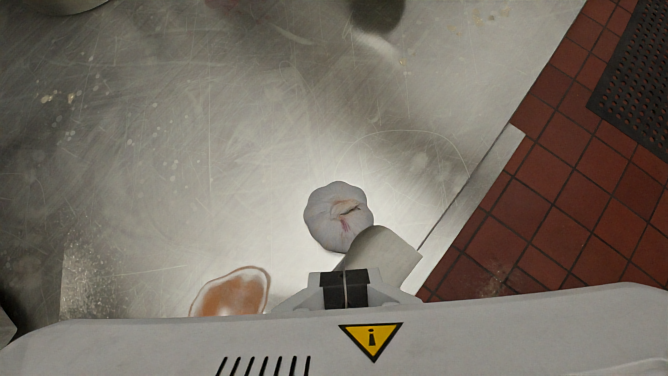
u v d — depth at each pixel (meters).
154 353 0.093
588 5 1.381
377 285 0.140
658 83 1.269
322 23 0.338
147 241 0.295
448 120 0.306
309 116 0.315
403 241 0.272
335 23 0.337
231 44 0.339
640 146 1.216
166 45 0.344
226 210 0.298
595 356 0.077
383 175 0.297
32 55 0.355
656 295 0.096
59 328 0.104
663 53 1.302
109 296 0.285
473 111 0.307
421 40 0.327
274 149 0.309
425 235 0.283
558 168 1.216
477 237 1.175
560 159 1.224
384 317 0.102
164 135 0.319
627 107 1.252
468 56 0.320
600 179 1.196
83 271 0.292
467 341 0.089
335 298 0.144
